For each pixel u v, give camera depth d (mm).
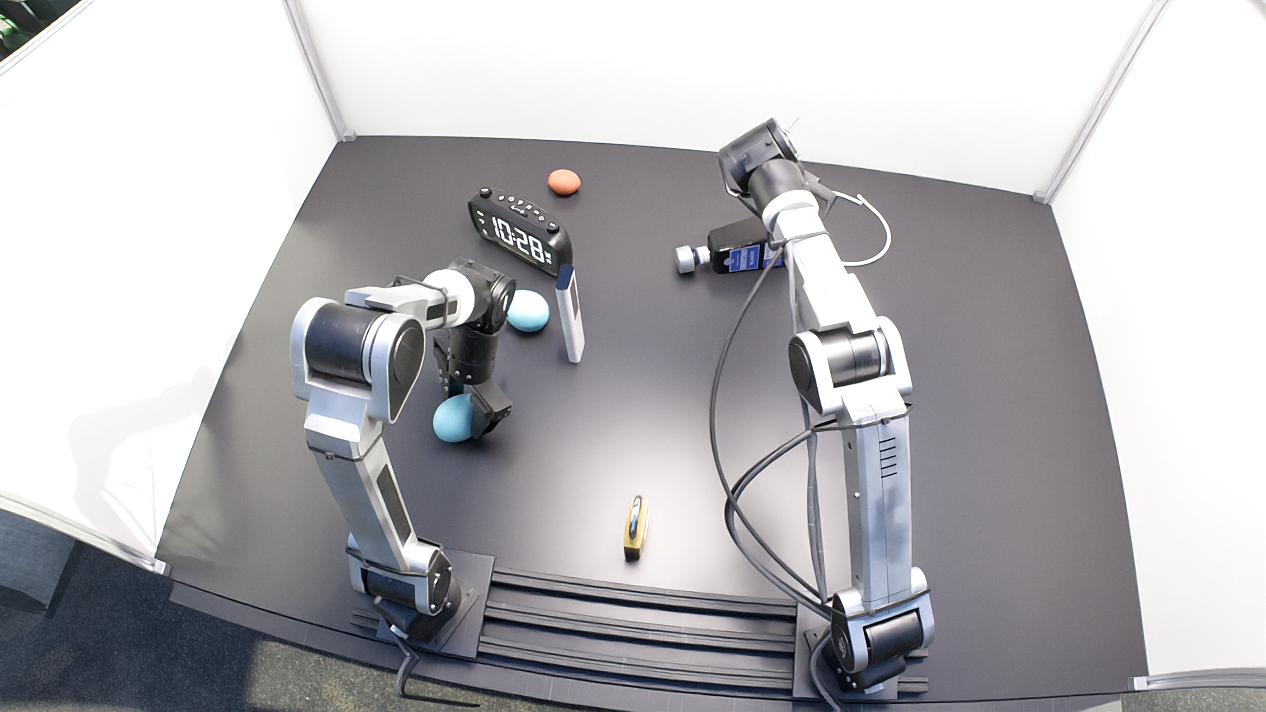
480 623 739
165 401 816
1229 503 608
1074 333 975
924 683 697
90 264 647
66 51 547
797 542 814
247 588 774
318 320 475
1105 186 936
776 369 947
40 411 586
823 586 618
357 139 1231
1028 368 942
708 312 1000
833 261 609
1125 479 828
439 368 870
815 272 603
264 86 955
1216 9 662
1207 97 679
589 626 744
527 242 1006
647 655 744
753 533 635
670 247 1067
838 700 671
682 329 984
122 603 1471
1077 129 989
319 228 1106
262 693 1380
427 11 982
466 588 757
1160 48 767
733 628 760
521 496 851
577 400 924
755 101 1077
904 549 574
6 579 1486
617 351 965
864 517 562
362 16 992
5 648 1387
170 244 796
